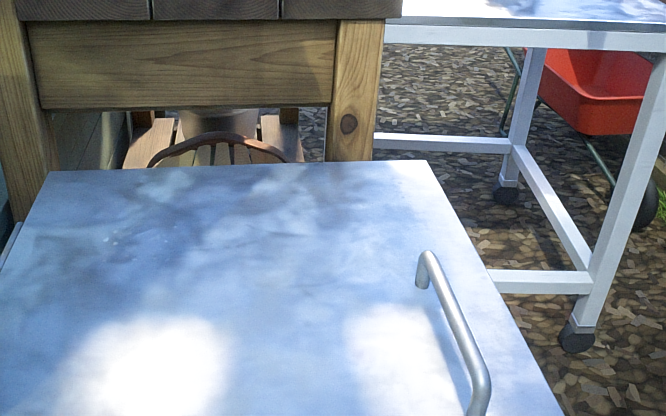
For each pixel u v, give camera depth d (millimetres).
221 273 481
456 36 889
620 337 1217
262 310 446
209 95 639
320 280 476
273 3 581
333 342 421
